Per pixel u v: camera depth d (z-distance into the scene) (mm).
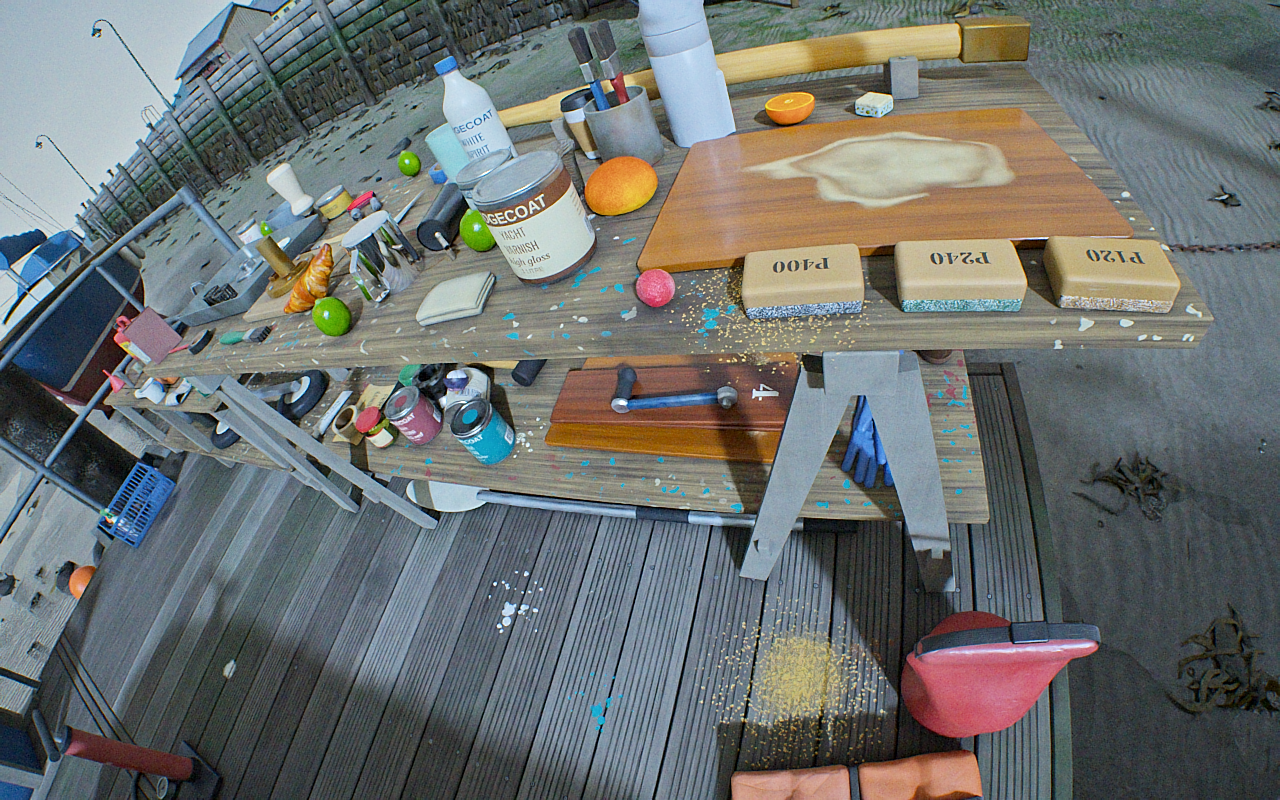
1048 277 361
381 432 1281
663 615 1082
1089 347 351
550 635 1125
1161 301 301
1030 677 561
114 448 2207
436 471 1204
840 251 419
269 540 1635
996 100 579
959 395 898
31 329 1646
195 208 1404
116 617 1644
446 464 1208
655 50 614
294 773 1029
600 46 588
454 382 1164
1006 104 565
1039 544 901
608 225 632
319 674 1218
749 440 974
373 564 1418
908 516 695
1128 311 321
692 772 852
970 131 519
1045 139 470
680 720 925
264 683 1237
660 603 1102
